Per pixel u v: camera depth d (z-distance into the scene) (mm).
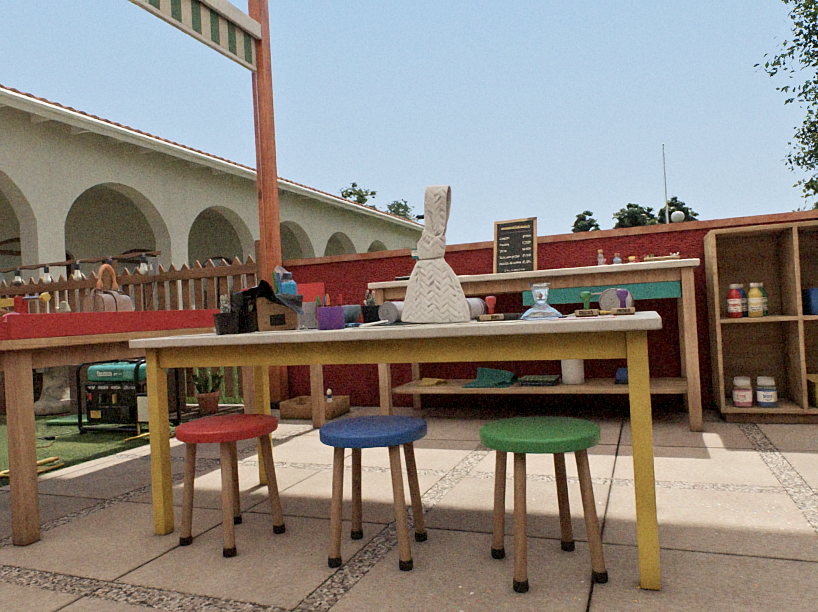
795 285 2670
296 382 4057
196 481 2265
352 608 1220
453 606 1201
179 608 1263
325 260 3950
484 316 1487
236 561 1489
